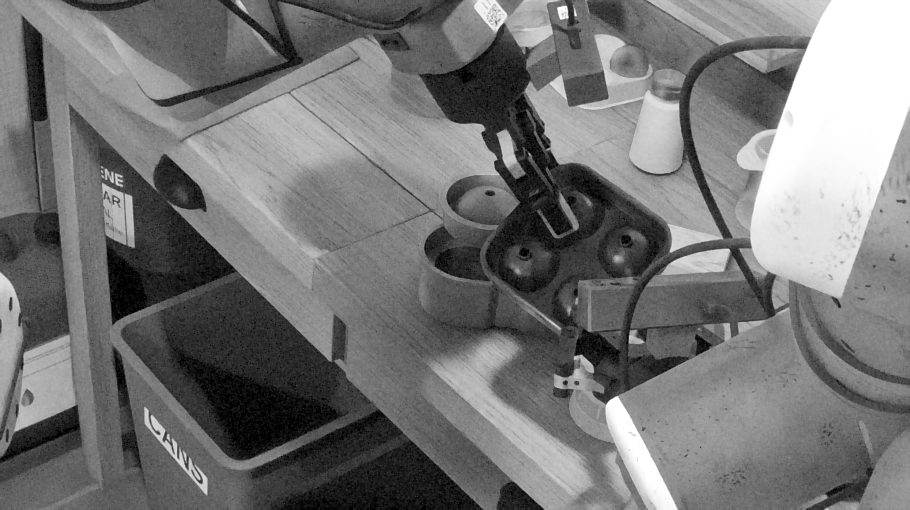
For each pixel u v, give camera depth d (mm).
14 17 2514
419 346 1434
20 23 2528
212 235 1775
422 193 1619
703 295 1021
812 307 660
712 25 1666
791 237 469
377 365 1570
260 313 2398
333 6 993
